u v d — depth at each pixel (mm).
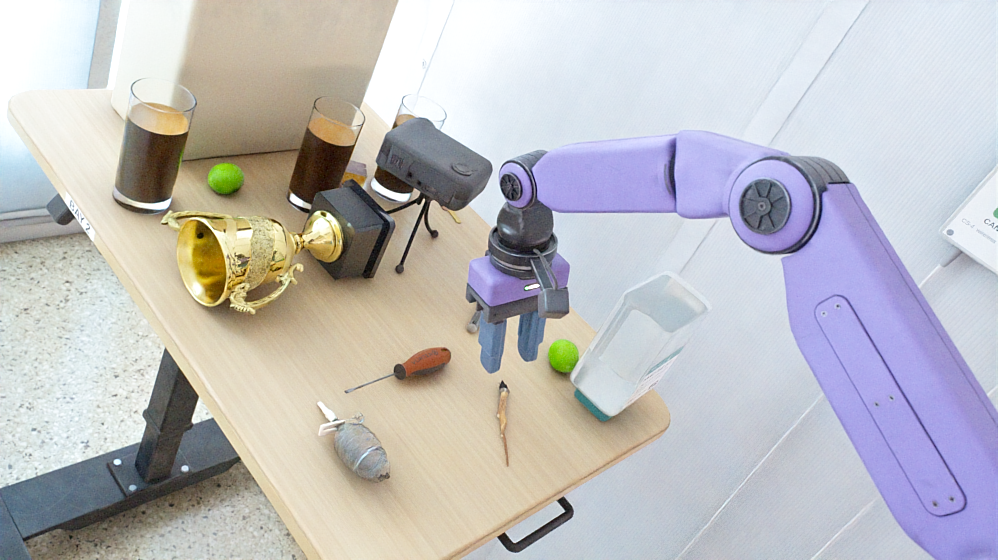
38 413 1619
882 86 984
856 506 1086
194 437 1620
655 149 658
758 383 1148
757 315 1132
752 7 1070
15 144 1779
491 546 1558
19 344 1721
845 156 1023
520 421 938
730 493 1206
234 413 789
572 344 1027
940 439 514
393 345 949
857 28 992
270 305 919
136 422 1687
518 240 808
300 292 955
